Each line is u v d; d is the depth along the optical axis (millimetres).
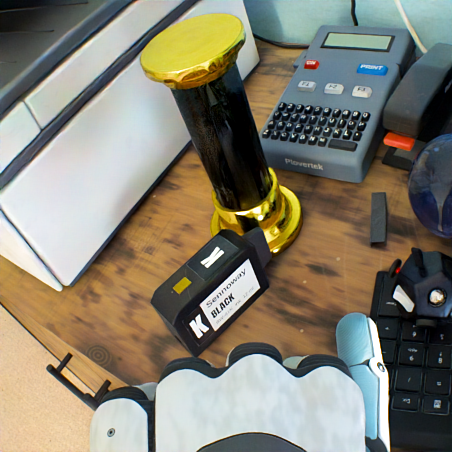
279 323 379
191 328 360
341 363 145
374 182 441
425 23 528
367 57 496
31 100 377
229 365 143
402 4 528
